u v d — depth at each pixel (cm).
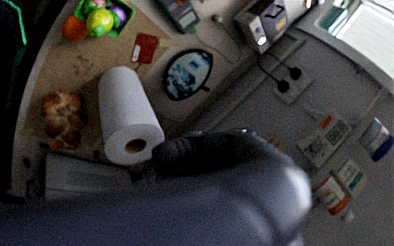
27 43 53.3
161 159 6.3
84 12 22.7
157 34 38.6
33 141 37.1
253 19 39.7
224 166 8.0
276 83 58.6
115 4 25.7
